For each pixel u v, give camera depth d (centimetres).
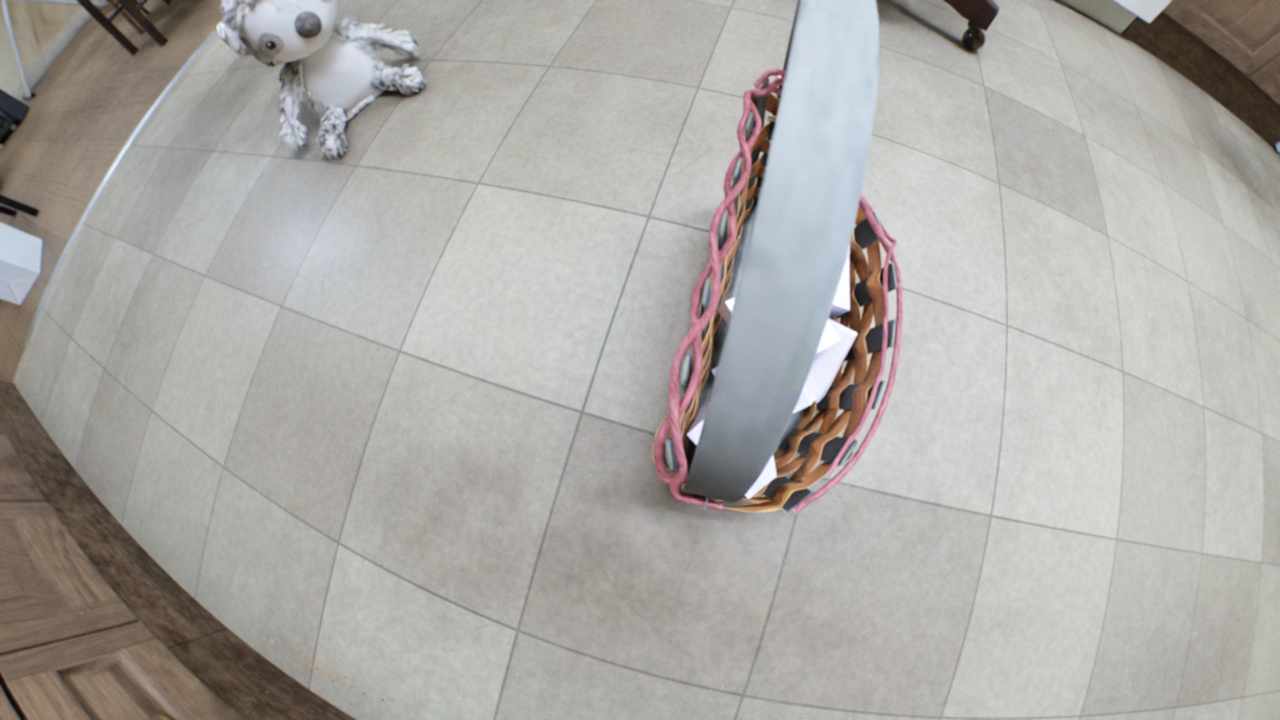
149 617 32.2
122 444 47.2
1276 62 53.0
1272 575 39.8
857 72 11.8
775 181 12.1
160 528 43.7
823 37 12.0
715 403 15.4
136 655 23.0
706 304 28.6
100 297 55.8
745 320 13.5
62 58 106.1
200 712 22.8
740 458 17.4
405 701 40.0
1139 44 81.2
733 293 53.9
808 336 13.4
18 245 53.3
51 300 56.1
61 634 17.8
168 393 50.2
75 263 58.9
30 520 24.8
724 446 16.9
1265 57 54.4
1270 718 30.8
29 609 16.9
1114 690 38.1
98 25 110.1
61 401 48.8
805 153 11.9
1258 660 35.3
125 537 41.4
